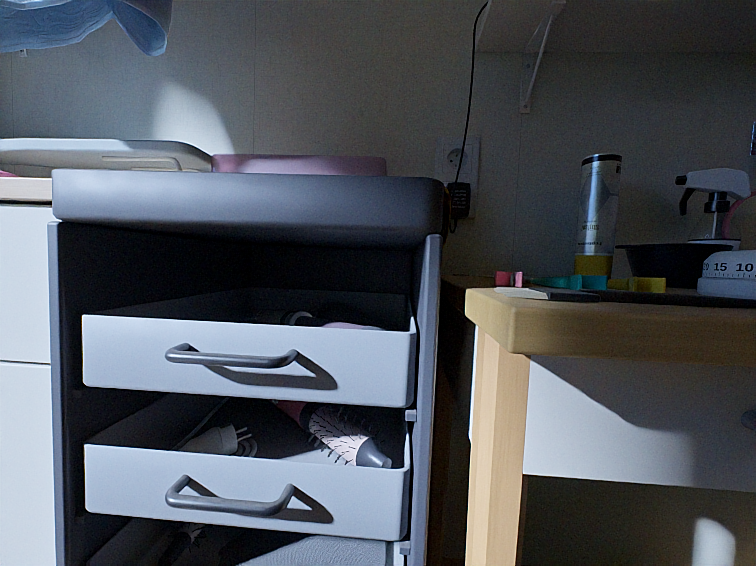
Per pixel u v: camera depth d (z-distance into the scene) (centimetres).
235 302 57.6
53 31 44.1
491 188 62.2
